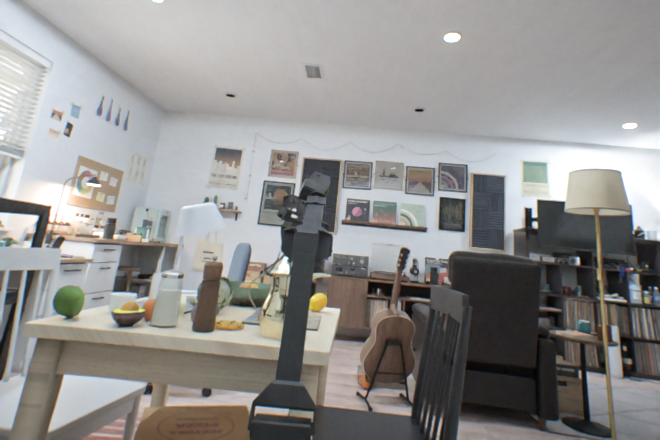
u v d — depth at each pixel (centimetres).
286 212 106.3
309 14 325.0
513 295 279.1
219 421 133.3
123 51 424.0
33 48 363.6
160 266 497.8
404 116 531.2
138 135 538.4
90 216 457.0
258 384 96.3
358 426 128.6
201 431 125.4
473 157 570.8
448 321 130.4
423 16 313.1
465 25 319.7
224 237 554.7
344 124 586.9
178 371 97.5
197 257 546.1
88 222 438.0
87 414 121.8
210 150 585.1
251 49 391.7
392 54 374.9
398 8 306.2
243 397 275.6
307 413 93.1
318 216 94.7
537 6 289.7
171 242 555.4
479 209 549.2
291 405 65.6
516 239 529.7
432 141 578.2
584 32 315.2
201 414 137.5
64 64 400.4
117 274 519.0
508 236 543.5
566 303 486.0
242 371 97.1
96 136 455.3
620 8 284.8
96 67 446.2
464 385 278.7
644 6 281.0
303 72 430.3
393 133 582.8
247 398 274.5
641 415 330.0
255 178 573.2
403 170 567.2
